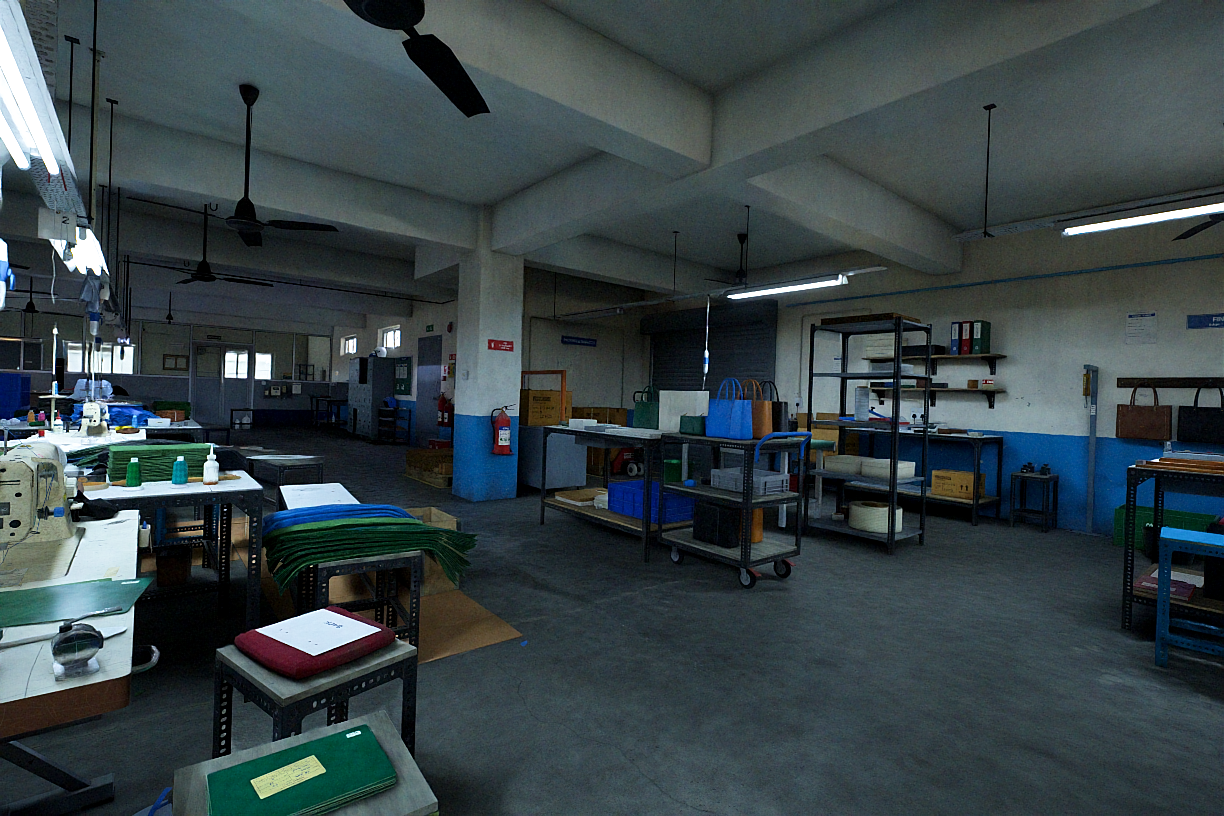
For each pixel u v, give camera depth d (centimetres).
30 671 72.0
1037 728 203.8
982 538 498.3
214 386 1490.3
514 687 220.1
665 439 387.3
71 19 307.8
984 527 544.6
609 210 449.5
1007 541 490.2
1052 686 235.2
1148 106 358.9
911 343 665.4
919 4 265.7
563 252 664.8
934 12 260.5
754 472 387.8
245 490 201.8
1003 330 594.3
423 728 191.5
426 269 727.8
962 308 624.6
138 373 1390.7
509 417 596.0
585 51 299.2
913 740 194.0
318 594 215.6
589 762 176.6
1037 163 447.2
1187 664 260.2
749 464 333.3
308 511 273.1
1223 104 353.7
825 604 322.1
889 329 492.6
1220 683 242.8
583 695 215.9
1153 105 357.5
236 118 416.4
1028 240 579.2
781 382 799.9
